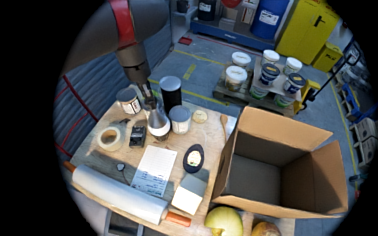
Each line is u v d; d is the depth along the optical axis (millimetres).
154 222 462
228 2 2564
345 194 335
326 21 2320
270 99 2091
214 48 2906
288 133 492
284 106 1991
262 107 2143
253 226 559
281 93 1814
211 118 833
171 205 560
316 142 492
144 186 579
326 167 438
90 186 468
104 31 162
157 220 459
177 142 718
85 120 1297
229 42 3096
